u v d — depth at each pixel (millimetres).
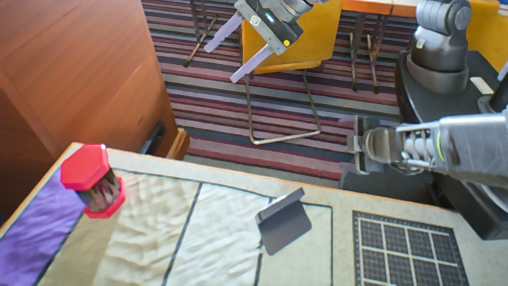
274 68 1385
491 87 775
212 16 2498
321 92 1833
